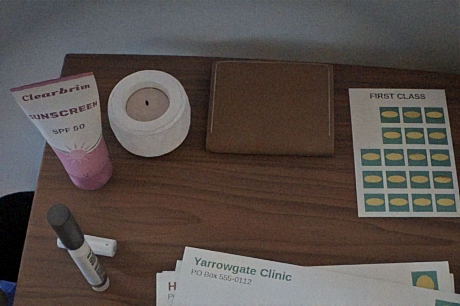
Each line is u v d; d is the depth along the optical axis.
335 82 0.646
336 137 0.628
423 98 0.634
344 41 0.672
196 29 0.679
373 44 0.670
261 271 0.586
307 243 0.599
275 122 0.616
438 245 0.591
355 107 0.635
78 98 0.524
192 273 0.590
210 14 0.655
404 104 0.633
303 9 0.634
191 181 0.624
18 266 1.183
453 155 0.615
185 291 0.585
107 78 0.663
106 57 0.671
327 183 0.615
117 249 0.609
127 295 0.596
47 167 0.638
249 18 0.655
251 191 0.617
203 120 0.642
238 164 0.626
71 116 0.537
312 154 0.614
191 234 0.609
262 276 0.585
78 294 0.599
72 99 0.524
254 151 0.617
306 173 0.619
